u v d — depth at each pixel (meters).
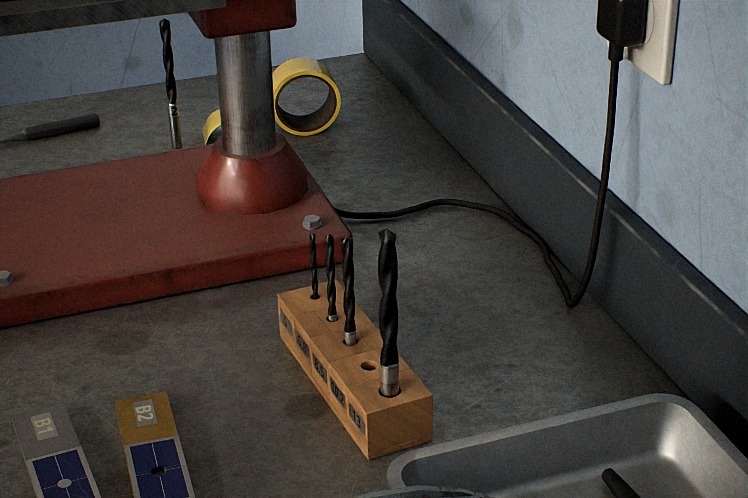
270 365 1.022
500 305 1.090
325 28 1.773
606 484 0.879
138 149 1.356
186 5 1.019
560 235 1.136
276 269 1.129
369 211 1.233
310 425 0.956
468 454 0.863
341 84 1.492
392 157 1.330
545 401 0.976
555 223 1.141
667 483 0.890
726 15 0.870
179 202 1.190
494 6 1.226
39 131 1.375
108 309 1.095
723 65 0.884
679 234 0.980
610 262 1.055
